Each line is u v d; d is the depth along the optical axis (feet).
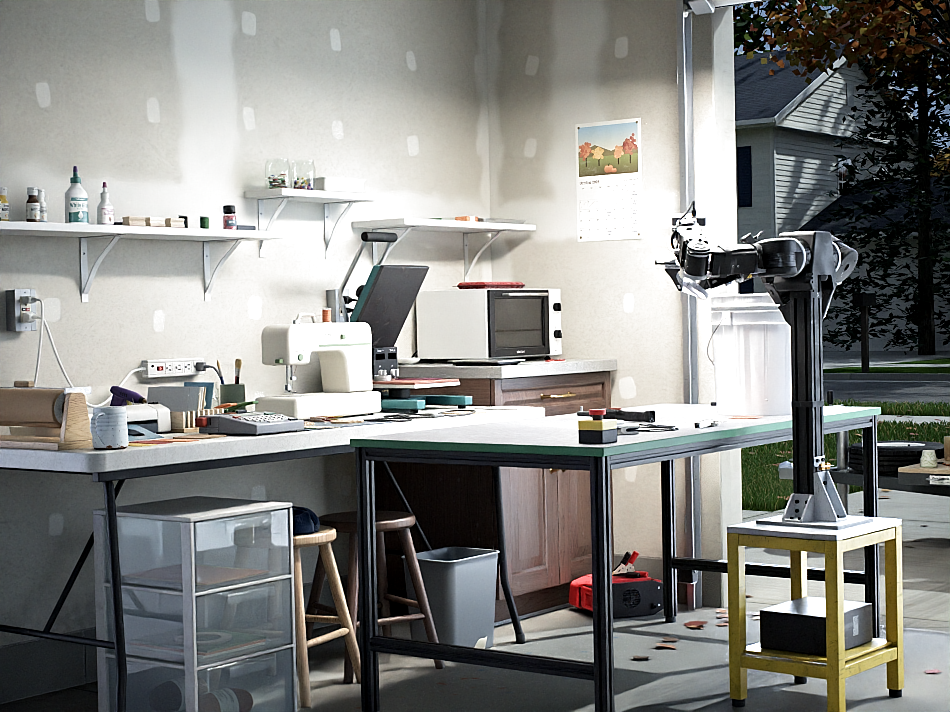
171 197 16.531
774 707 14.148
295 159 17.949
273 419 14.247
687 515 18.787
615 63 19.541
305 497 18.062
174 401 14.709
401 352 19.359
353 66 18.701
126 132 16.075
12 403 13.270
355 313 17.327
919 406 51.723
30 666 15.149
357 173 18.751
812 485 14.205
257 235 16.471
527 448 12.887
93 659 15.727
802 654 13.945
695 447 13.740
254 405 17.445
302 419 15.745
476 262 20.507
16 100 15.052
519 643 17.109
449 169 20.084
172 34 16.548
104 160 15.858
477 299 18.860
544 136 20.196
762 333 15.748
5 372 14.950
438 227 18.965
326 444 14.520
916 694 14.513
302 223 18.032
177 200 16.594
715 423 14.423
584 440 12.906
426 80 19.737
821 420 14.309
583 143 19.838
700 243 13.676
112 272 15.933
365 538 13.945
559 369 18.567
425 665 16.160
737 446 14.286
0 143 14.913
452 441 13.400
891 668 14.422
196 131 16.800
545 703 14.473
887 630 14.434
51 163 15.362
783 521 14.160
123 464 12.702
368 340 16.662
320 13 18.270
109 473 12.836
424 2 19.711
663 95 19.158
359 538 13.984
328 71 18.371
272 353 15.844
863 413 16.364
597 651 12.602
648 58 19.264
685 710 14.110
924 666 15.631
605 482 12.593
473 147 20.464
